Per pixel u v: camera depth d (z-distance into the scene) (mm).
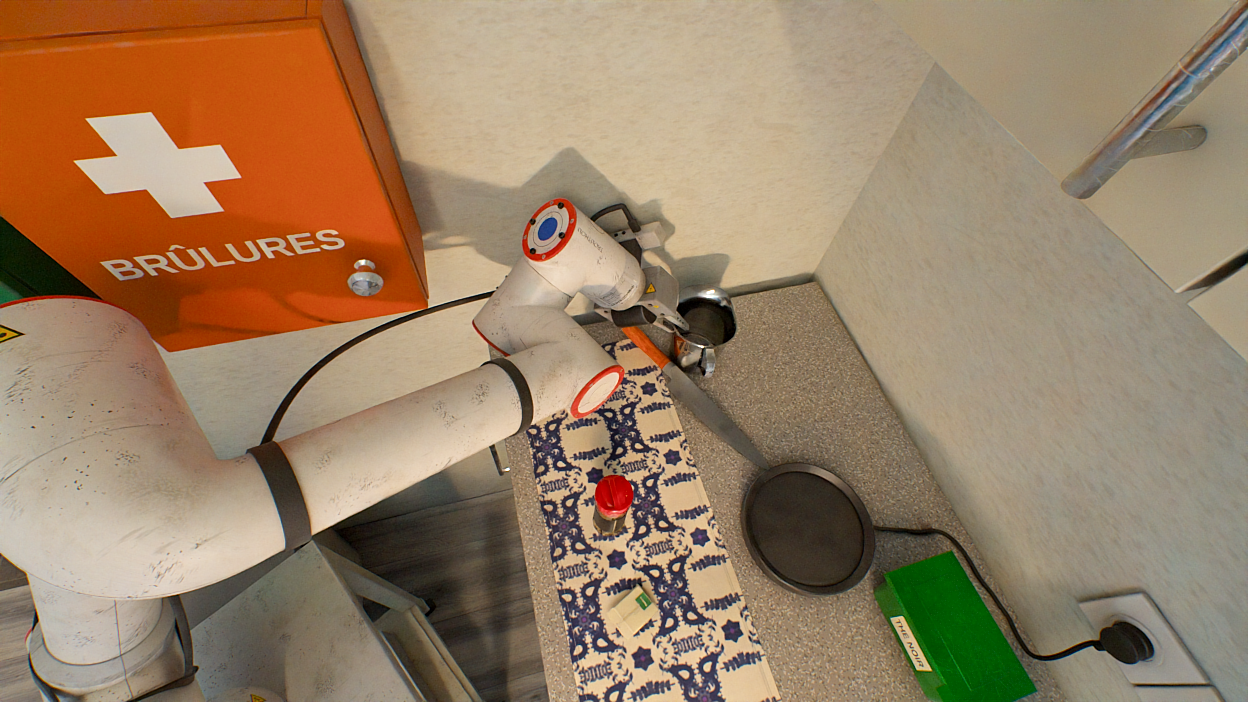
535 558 714
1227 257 207
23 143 371
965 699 585
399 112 554
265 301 551
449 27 499
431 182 636
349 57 436
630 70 582
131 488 322
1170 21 209
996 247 647
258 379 861
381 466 417
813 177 802
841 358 912
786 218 868
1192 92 177
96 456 322
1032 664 677
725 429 822
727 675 652
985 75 286
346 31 446
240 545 350
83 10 353
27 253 463
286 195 456
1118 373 543
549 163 657
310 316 587
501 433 508
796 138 728
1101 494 583
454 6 486
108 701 548
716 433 820
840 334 939
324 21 371
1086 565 615
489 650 1442
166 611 597
